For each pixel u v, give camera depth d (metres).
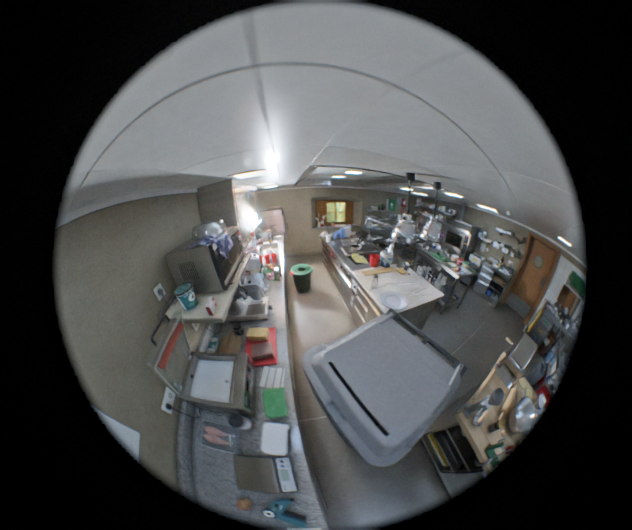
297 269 2.999
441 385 0.465
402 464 0.383
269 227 3.675
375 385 0.548
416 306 1.352
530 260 1.065
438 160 0.478
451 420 0.429
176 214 0.754
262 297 1.459
